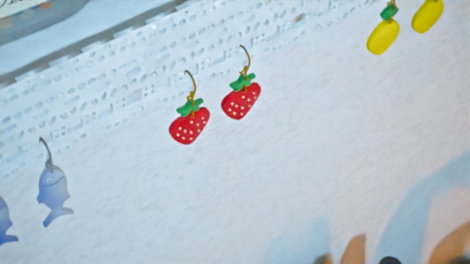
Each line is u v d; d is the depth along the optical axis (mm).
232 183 760
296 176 808
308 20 458
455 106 875
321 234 916
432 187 978
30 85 388
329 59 708
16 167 420
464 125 914
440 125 886
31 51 406
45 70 387
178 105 649
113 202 690
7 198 622
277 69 682
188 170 713
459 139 931
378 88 777
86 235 702
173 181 713
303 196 841
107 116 429
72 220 678
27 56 404
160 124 654
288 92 710
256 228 836
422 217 1021
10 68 401
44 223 462
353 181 872
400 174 915
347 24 689
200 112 463
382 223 975
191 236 785
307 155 793
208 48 435
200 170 722
